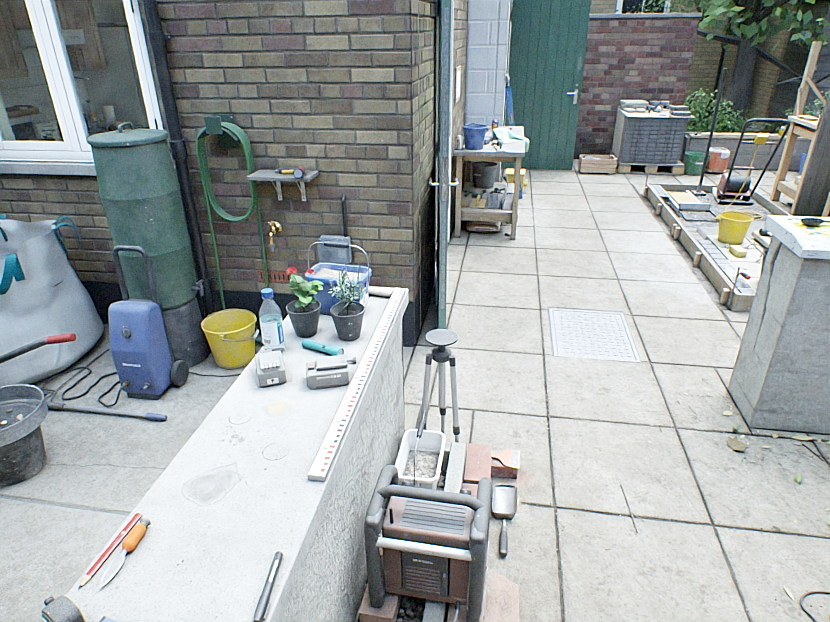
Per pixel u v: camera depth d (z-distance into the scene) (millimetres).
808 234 2359
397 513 1553
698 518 2221
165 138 2819
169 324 3130
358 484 1638
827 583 1951
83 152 3273
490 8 5495
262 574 1025
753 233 4717
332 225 3189
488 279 4348
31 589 1975
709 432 2688
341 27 2708
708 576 1985
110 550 1068
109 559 1058
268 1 2715
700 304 3917
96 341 3453
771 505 2272
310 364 1558
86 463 2554
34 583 1997
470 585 1502
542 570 2019
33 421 2367
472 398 2962
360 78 2800
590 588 1952
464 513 1548
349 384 1570
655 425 2747
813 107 8771
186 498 1195
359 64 2770
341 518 1470
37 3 2929
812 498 2305
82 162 3273
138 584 1009
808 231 2390
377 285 3309
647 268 4504
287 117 2951
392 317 1891
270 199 3180
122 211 2800
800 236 2338
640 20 7308
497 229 5252
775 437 2634
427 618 1594
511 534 2166
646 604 1896
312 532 1151
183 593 992
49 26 2977
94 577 1023
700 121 8275
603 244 5011
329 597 1401
